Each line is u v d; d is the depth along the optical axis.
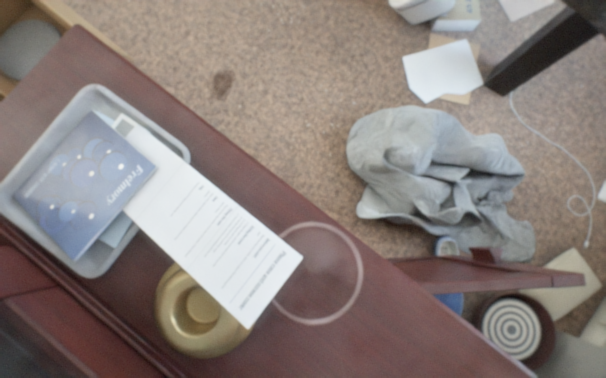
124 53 0.751
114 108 0.307
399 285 0.288
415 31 1.183
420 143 0.917
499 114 1.144
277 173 1.112
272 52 1.169
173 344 0.247
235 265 0.247
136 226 0.293
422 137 0.922
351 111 1.142
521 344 0.990
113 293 0.285
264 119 1.136
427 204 0.941
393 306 0.285
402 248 1.082
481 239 1.078
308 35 1.178
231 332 0.250
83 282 0.286
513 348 0.989
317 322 0.282
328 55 1.169
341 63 1.165
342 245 0.292
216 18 1.184
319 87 1.153
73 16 0.715
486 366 0.279
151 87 0.310
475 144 0.934
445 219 0.907
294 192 0.299
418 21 1.141
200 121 0.306
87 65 0.312
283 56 1.167
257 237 0.250
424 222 0.998
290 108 1.142
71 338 0.226
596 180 1.116
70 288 0.266
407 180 0.936
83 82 0.310
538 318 1.015
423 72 1.154
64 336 0.223
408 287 0.287
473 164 0.951
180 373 0.267
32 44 0.861
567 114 1.146
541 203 1.105
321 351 0.280
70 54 0.313
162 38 1.173
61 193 0.283
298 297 0.286
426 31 1.183
